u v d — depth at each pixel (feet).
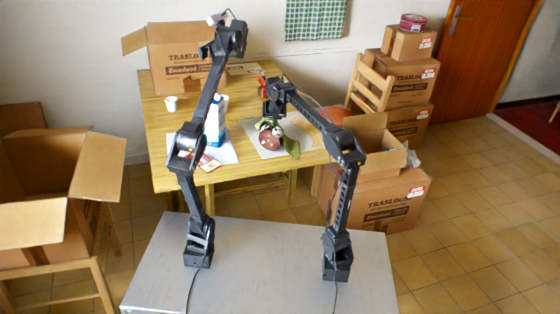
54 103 7.907
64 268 5.330
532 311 6.795
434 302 6.802
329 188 7.899
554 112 12.371
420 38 9.037
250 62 8.696
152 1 7.464
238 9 8.134
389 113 9.607
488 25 10.407
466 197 9.217
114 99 8.298
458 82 11.239
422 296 6.885
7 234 4.248
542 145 11.422
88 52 7.582
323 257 4.808
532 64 12.466
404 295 6.876
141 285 4.532
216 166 5.466
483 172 10.098
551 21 11.645
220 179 5.343
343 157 3.895
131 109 8.561
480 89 11.806
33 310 6.162
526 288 7.187
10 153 5.599
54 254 5.038
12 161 5.679
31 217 4.388
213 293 4.513
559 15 11.619
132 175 9.009
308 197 8.818
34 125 7.760
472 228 8.376
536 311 6.801
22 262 4.981
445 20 9.871
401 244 7.855
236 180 9.128
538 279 7.377
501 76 11.841
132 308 4.297
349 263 4.695
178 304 4.368
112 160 5.412
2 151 5.445
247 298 4.491
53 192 6.158
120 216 7.935
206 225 4.591
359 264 5.008
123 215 7.964
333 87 10.178
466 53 10.689
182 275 4.683
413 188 7.387
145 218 7.939
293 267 4.896
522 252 7.911
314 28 8.725
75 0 7.006
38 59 7.342
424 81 9.502
